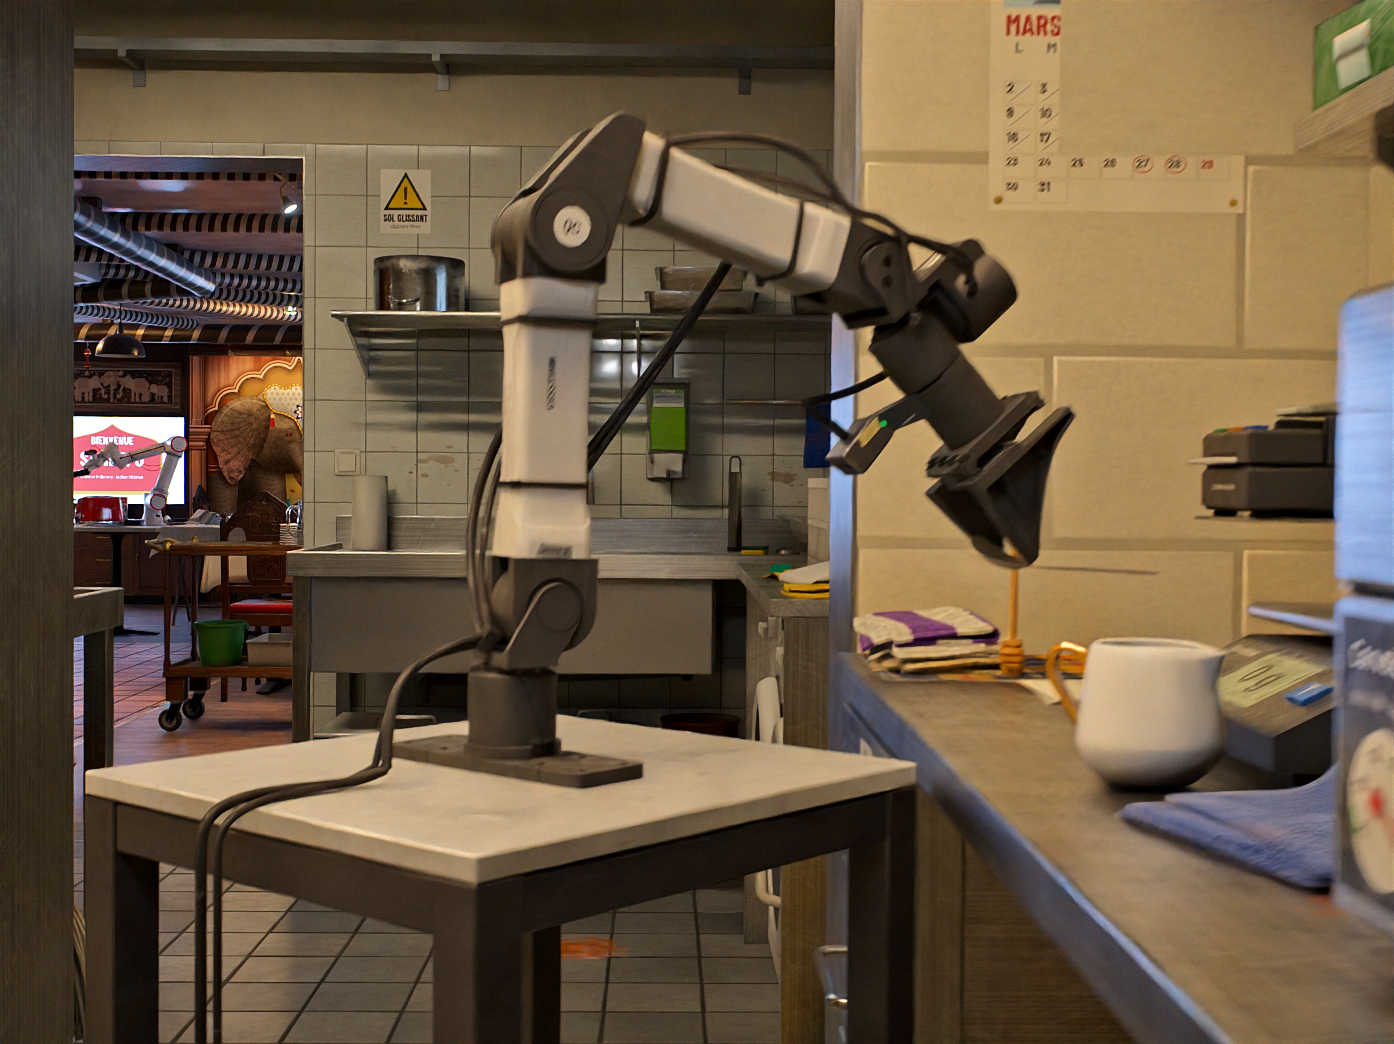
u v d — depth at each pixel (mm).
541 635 1195
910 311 1307
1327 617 1211
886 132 2019
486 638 1214
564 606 1201
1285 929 747
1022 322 2027
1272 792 1009
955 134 2021
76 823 5451
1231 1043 599
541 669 1221
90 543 14748
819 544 3763
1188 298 2031
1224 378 2034
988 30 2019
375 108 5176
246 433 15174
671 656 4610
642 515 5220
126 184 7288
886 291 1301
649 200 1233
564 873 992
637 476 5217
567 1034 3416
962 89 2020
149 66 5159
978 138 2022
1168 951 710
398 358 5193
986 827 1038
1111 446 2032
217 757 1260
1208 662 1073
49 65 2159
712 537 5206
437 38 5176
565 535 1210
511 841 976
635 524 5200
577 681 5227
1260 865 856
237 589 8433
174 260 8872
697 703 5237
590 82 5189
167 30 5157
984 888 1459
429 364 5196
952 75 2019
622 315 4834
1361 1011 631
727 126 5201
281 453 15185
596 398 5209
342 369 5190
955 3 2017
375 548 5080
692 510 5223
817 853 1176
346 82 5173
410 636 4593
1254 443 1643
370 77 5174
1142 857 889
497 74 5182
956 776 1149
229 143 5167
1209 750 1068
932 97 2019
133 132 5162
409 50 5006
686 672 4611
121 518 12000
